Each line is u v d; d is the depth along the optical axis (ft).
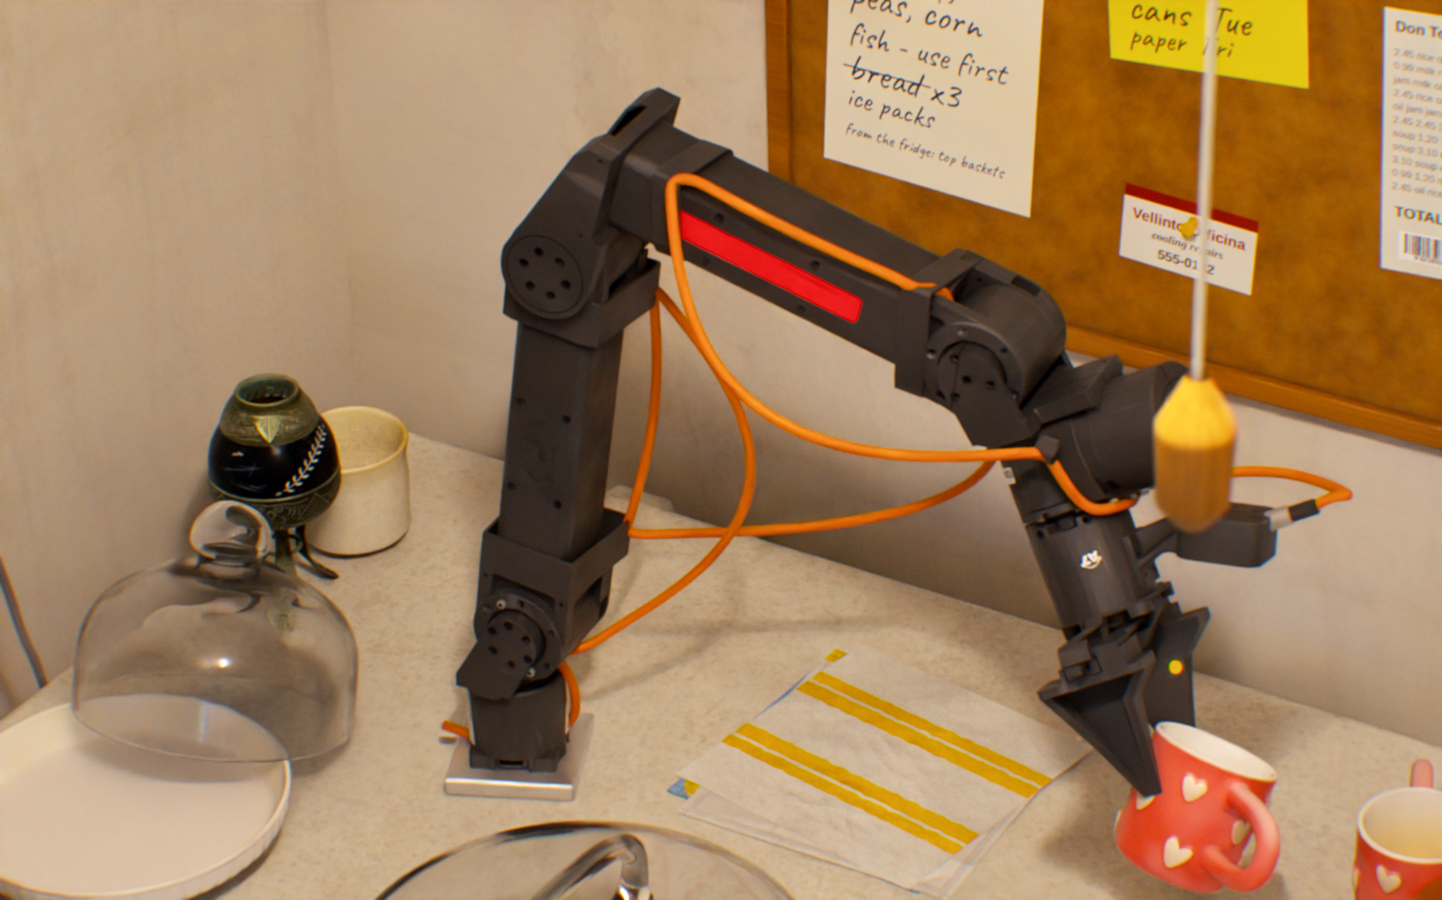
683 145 7.014
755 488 8.864
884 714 7.982
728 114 8.409
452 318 9.127
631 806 7.749
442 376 9.231
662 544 8.579
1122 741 6.836
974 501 8.539
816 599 8.375
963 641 8.224
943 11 7.946
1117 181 7.914
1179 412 3.285
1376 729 7.918
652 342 7.368
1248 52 7.606
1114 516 6.874
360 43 8.884
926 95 8.065
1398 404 7.799
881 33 8.054
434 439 9.342
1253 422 8.045
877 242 6.918
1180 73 7.716
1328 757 7.835
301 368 9.168
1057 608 6.920
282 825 7.723
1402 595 8.045
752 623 8.302
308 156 8.975
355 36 8.882
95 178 8.305
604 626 8.305
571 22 8.524
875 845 7.602
